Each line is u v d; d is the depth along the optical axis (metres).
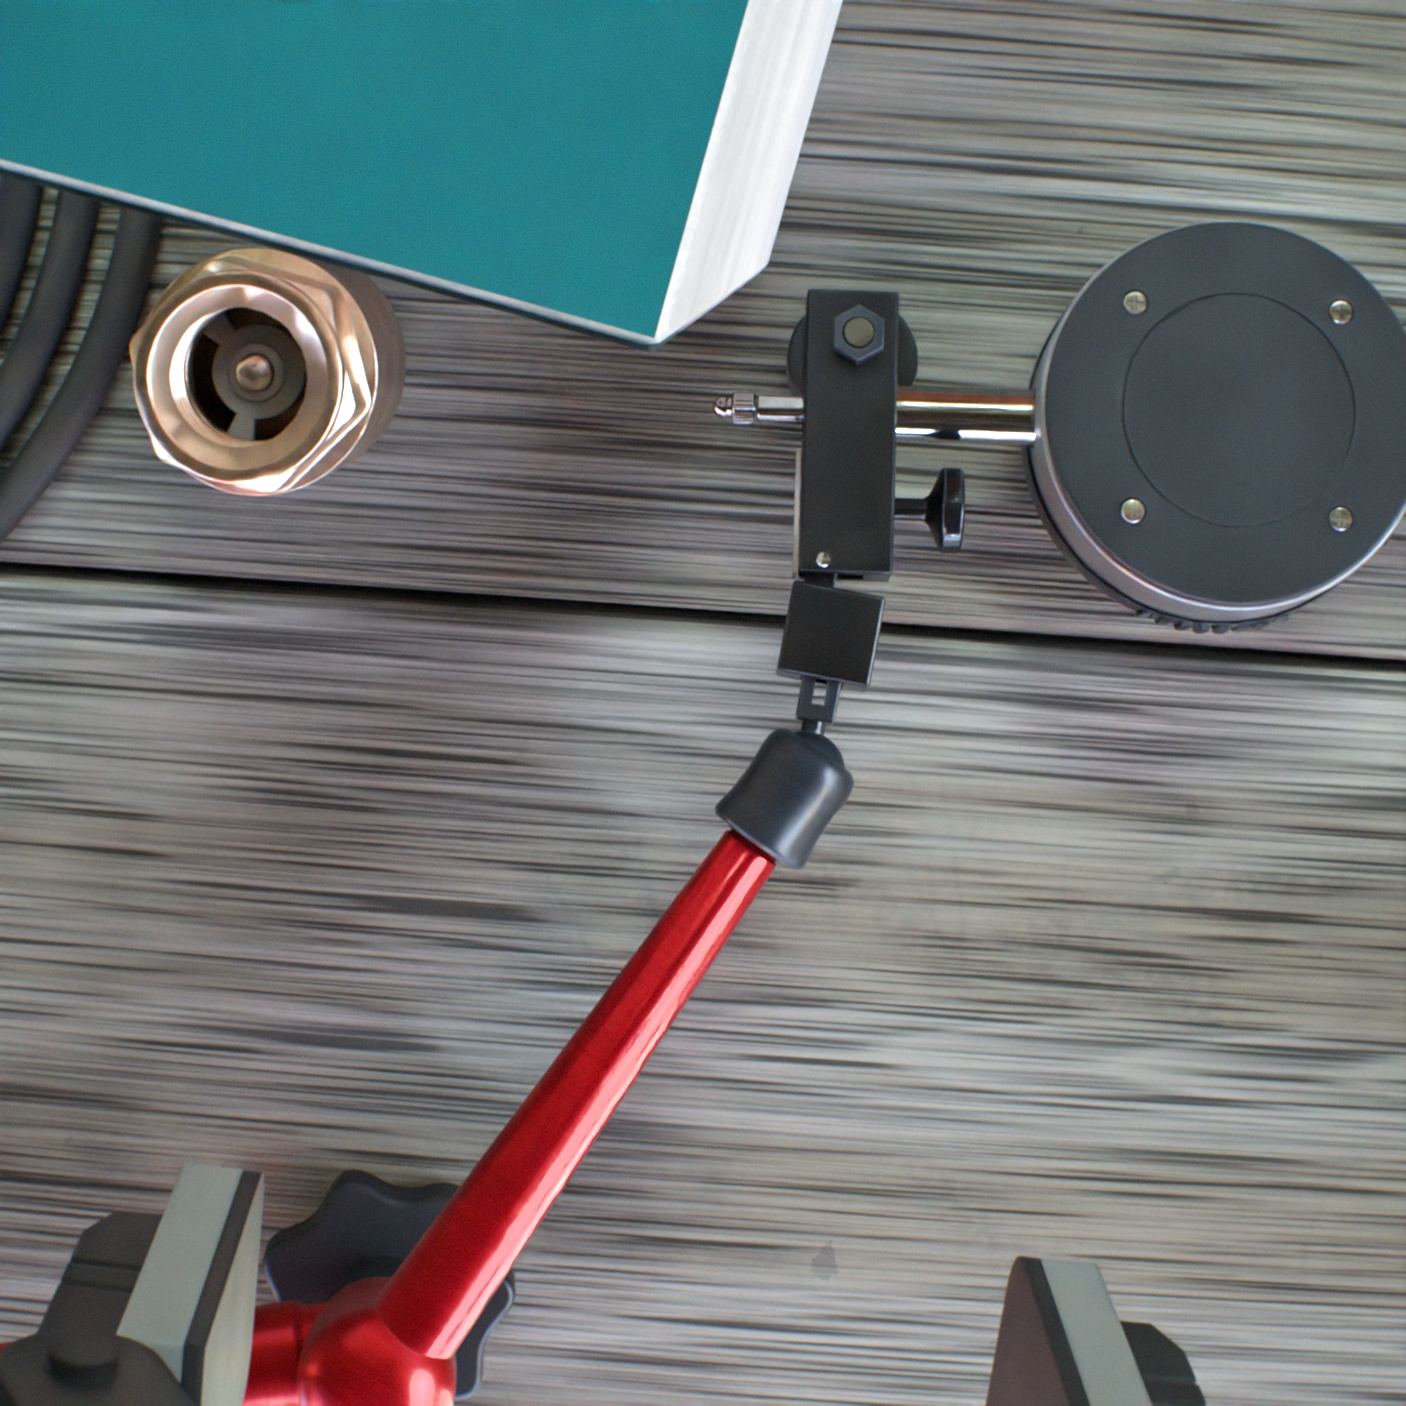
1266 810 0.419
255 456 0.366
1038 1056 0.426
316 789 0.423
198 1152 0.434
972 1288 0.433
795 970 0.425
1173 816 0.419
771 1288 0.434
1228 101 0.401
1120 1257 0.431
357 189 0.155
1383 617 0.413
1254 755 0.417
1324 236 0.404
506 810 0.423
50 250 0.404
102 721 0.422
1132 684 0.416
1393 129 0.400
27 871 0.427
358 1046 0.430
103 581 0.422
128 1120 0.433
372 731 0.421
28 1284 0.439
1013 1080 0.427
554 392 0.411
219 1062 0.431
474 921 0.426
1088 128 0.402
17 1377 0.186
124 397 0.414
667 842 0.423
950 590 0.414
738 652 0.417
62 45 0.154
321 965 0.428
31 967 0.430
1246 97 0.401
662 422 0.412
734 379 0.410
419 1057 0.430
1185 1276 0.432
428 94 0.154
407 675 0.420
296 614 0.419
